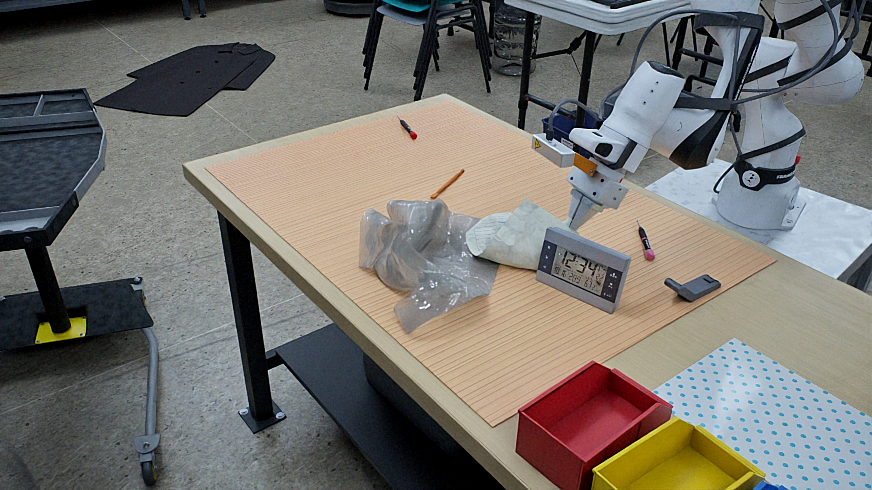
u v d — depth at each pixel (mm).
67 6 5396
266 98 4061
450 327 1194
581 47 4897
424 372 1106
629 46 4925
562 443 894
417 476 1622
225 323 2407
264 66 4470
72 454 1944
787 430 1019
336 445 1978
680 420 935
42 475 1886
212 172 1641
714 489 929
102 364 2236
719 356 1146
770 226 1628
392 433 1726
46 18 5255
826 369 1126
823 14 1371
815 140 3683
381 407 1796
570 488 911
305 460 1934
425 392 1072
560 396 992
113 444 1973
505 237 1314
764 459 975
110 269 2658
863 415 1046
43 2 4750
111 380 2178
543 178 1639
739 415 1041
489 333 1182
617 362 1132
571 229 1289
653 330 1195
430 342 1161
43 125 1933
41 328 2223
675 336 1186
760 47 1496
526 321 1209
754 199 1611
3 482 1867
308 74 4392
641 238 1416
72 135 1884
